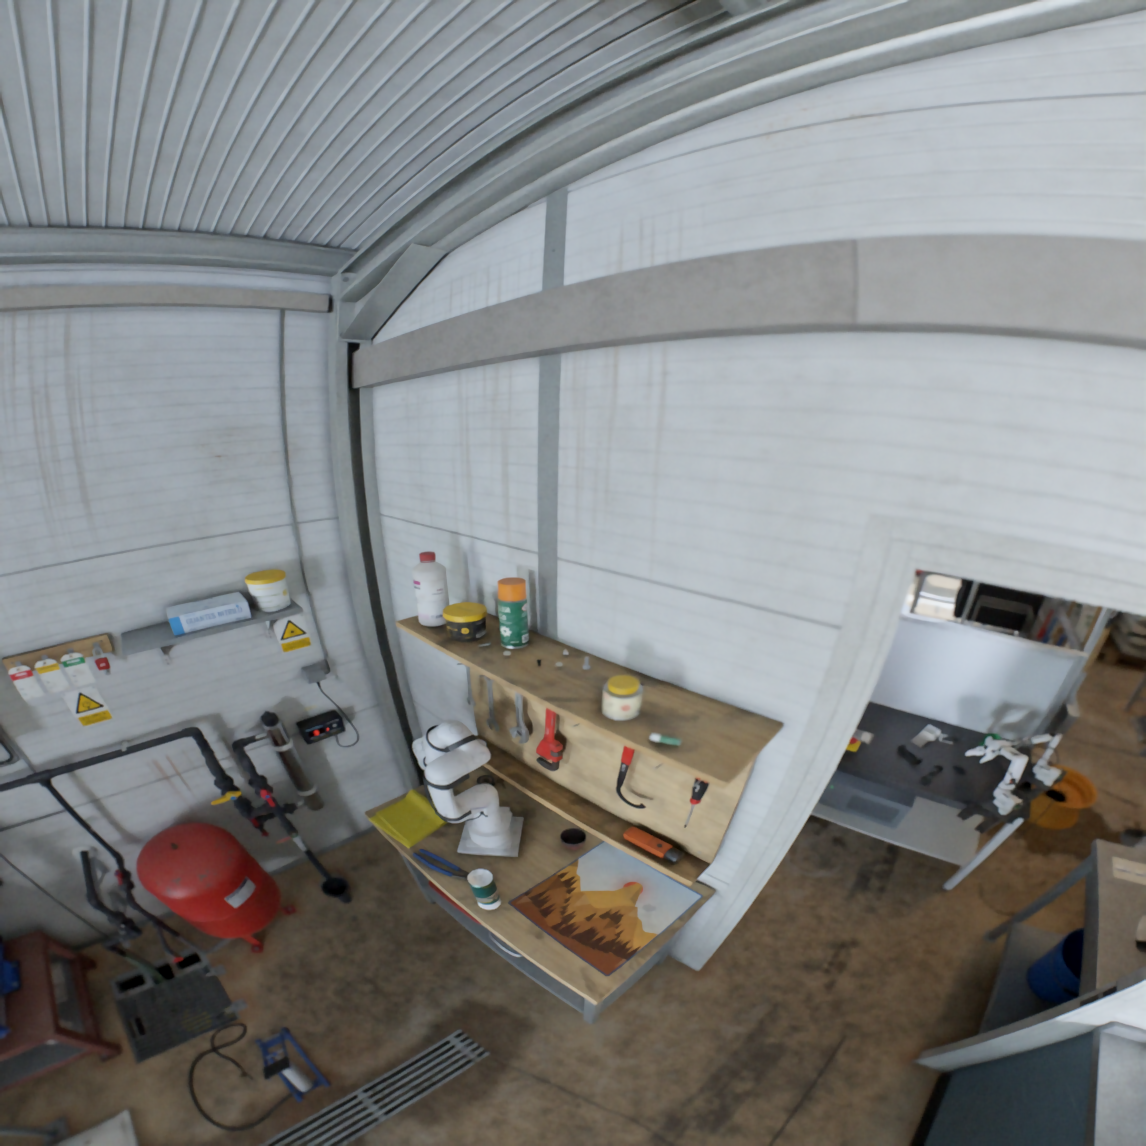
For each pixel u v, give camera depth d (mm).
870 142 409
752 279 562
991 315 397
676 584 882
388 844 1892
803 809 817
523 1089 731
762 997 1105
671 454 810
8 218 447
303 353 1267
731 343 676
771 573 753
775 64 354
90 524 952
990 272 375
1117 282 286
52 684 888
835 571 683
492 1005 1085
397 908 1515
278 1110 497
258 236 964
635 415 832
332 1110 558
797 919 1482
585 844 1235
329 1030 858
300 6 244
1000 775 1506
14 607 814
